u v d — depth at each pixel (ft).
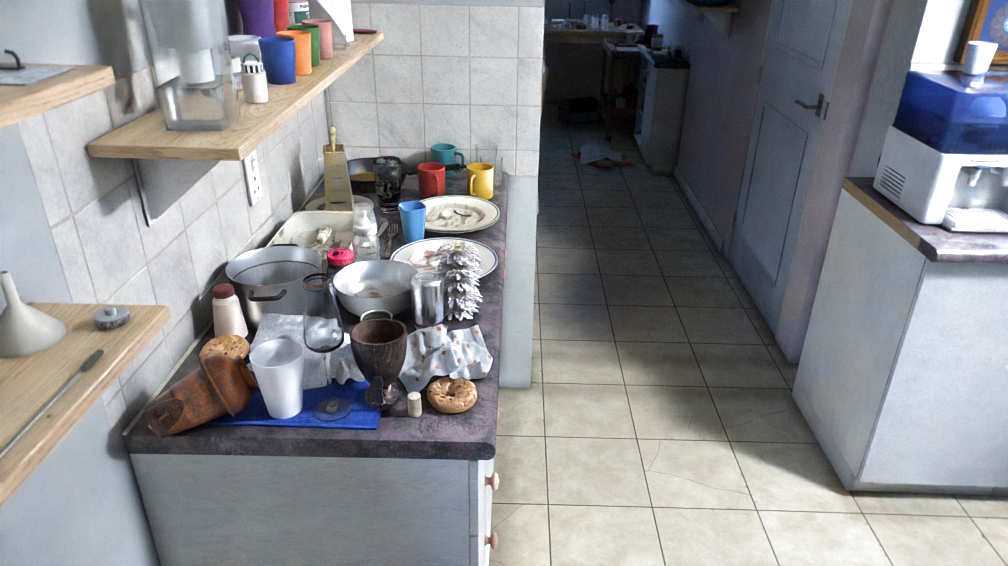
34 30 3.030
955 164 6.300
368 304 4.649
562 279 11.996
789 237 9.942
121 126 3.689
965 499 7.570
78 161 3.338
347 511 3.982
